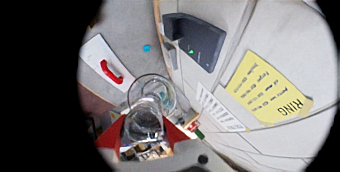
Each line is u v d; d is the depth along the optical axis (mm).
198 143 58
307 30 59
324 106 69
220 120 427
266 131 214
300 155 132
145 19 295
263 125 210
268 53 119
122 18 209
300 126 118
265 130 215
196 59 241
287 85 113
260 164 420
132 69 408
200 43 191
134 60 387
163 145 3575
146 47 396
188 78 439
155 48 454
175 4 204
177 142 53
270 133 204
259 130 238
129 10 211
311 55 68
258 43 123
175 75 609
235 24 132
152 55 469
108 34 198
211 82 295
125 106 532
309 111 94
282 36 90
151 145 2363
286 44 91
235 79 201
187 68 381
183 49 265
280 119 152
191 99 635
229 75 216
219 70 233
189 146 52
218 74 247
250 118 240
